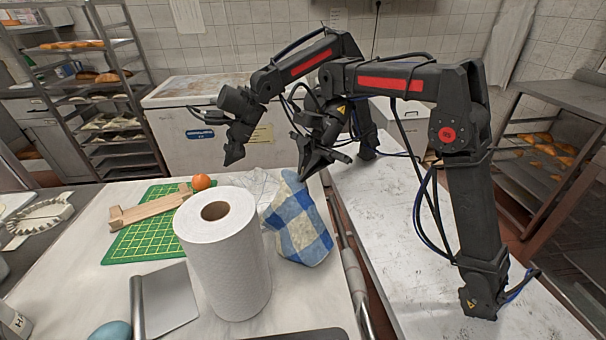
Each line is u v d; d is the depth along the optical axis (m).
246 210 0.384
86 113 1.904
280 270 0.555
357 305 0.587
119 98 1.651
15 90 1.718
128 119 1.869
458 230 0.424
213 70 2.155
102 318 0.483
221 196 0.413
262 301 0.477
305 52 0.627
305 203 0.538
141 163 1.921
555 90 1.442
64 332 0.465
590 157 1.291
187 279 0.543
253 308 0.463
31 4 1.268
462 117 0.333
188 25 1.948
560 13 1.668
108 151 1.887
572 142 1.617
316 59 0.638
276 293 0.513
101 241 0.638
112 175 1.976
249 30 2.012
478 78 0.354
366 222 0.676
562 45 1.672
